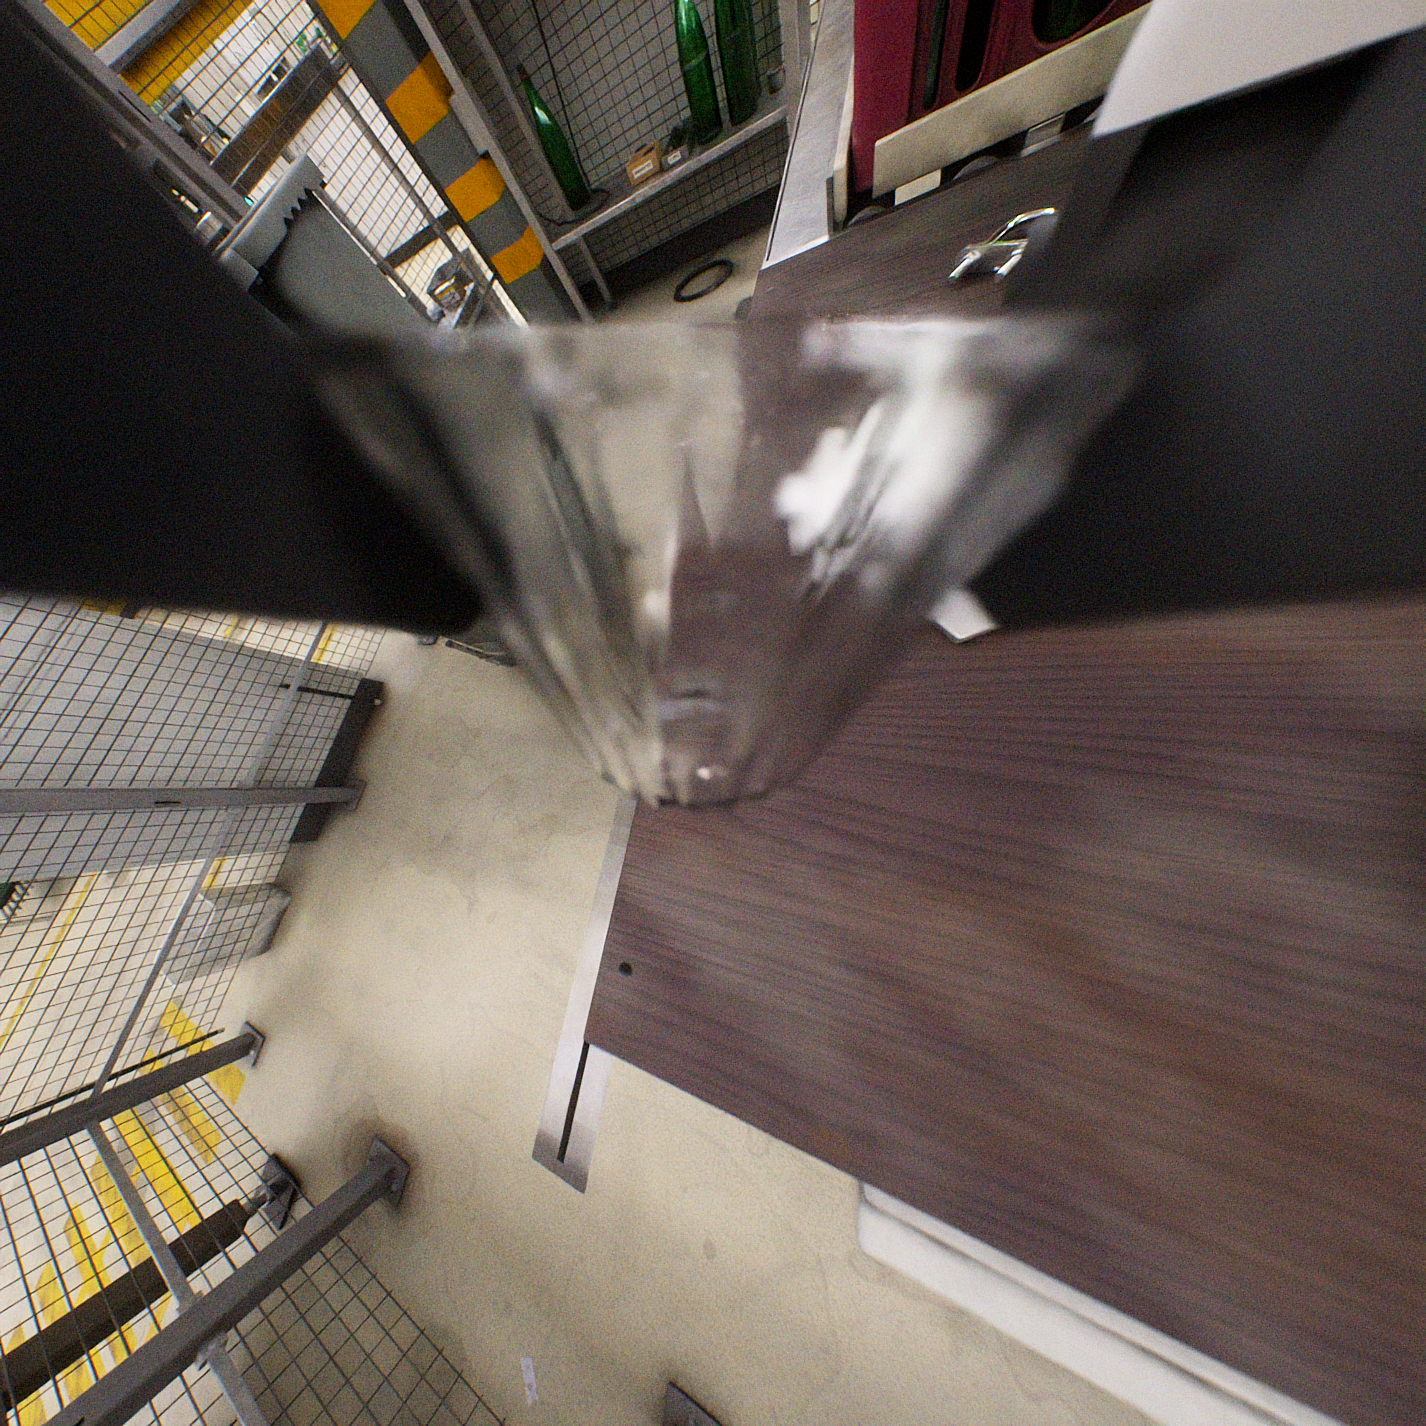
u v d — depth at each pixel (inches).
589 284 71.78
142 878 72.93
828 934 8.02
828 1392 21.88
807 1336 22.84
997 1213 6.04
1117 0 10.64
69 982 71.15
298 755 52.71
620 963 9.47
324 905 50.97
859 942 7.78
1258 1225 5.16
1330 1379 4.67
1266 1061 5.54
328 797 52.39
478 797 46.46
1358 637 6.48
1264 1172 5.27
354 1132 38.69
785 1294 23.73
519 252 59.95
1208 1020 5.84
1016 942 6.91
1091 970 6.46
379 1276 33.37
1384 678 6.23
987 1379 20.00
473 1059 36.28
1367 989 5.41
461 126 49.01
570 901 37.53
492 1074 35.12
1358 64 3.62
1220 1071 5.66
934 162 13.41
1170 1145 5.62
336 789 53.22
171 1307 40.52
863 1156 6.80
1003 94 11.97
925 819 8.00
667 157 48.10
